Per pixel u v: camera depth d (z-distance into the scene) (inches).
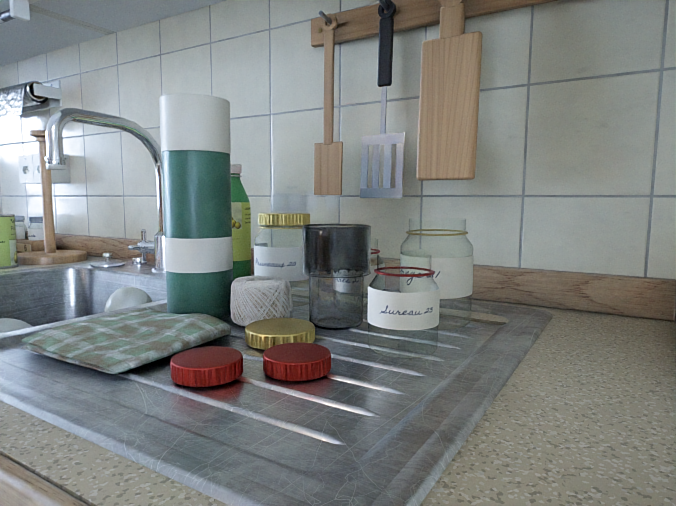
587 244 24.85
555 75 24.89
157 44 40.41
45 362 17.02
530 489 9.41
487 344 18.62
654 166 23.02
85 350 17.04
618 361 16.99
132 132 33.54
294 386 14.96
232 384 15.09
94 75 45.35
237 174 32.47
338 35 30.31
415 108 29.04
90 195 47.52
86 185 47.71
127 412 12.50
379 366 16.70
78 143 47.76
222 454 10.47
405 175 29.78
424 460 10.15
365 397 14.15
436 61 26.04
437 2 26.84
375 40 29.99
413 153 29.37
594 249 24.70
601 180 24.24
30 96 46.51
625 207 23.81
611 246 24.29
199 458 10.30
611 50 23.50
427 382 15.34
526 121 25.83
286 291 21.97
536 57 25.28
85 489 9.33
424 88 26.46
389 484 9.39
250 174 36.38
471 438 11.42
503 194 26.81
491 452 10.79
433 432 11.51
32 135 41.61
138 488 9.38
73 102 47.55
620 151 23.70
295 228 25.22
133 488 9.38
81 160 47.76
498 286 26.78
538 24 25.08
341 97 31.64
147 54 41.18
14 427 11.85
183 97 20.99
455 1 25.36
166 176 21.81
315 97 32.70
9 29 42.36
